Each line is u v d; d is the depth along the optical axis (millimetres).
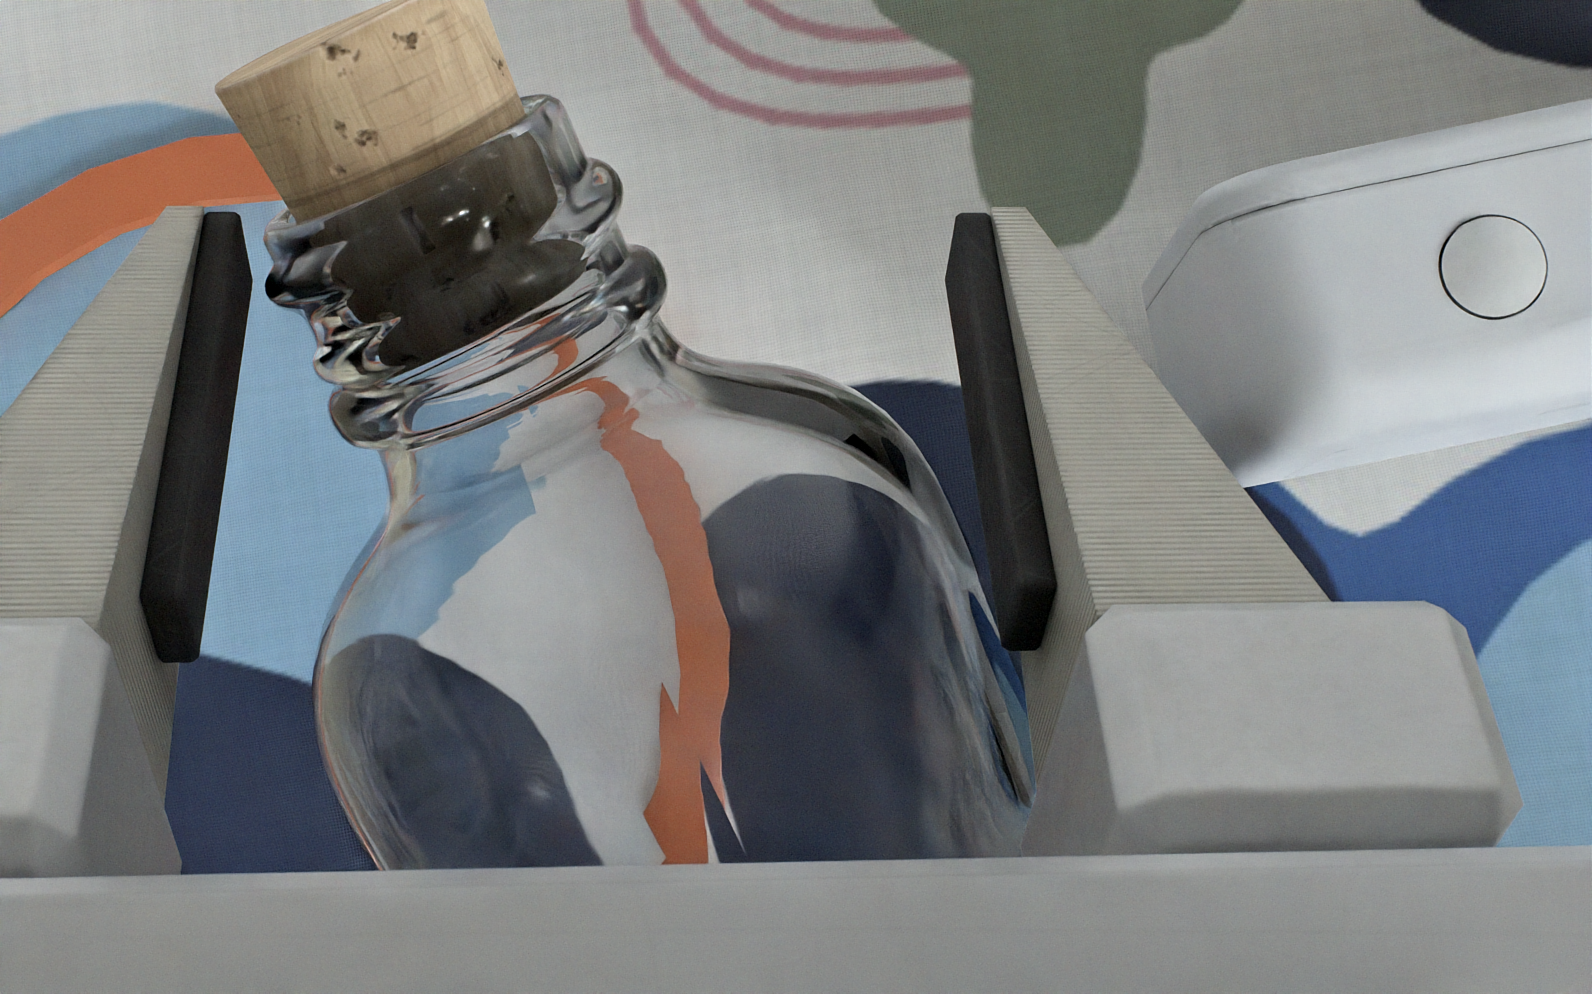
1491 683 193
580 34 205
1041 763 105
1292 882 72
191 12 208
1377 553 195
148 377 102
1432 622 90
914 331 200
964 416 199
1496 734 88
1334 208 151
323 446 203
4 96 209
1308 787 84
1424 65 199
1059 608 100
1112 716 87
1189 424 103
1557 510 194
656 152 203
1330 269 151
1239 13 201
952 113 202
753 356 201
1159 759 85
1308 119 199
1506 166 150
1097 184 200
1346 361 150
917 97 202
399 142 105
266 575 202
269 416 203
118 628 93
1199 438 102
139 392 101
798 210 202
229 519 203
